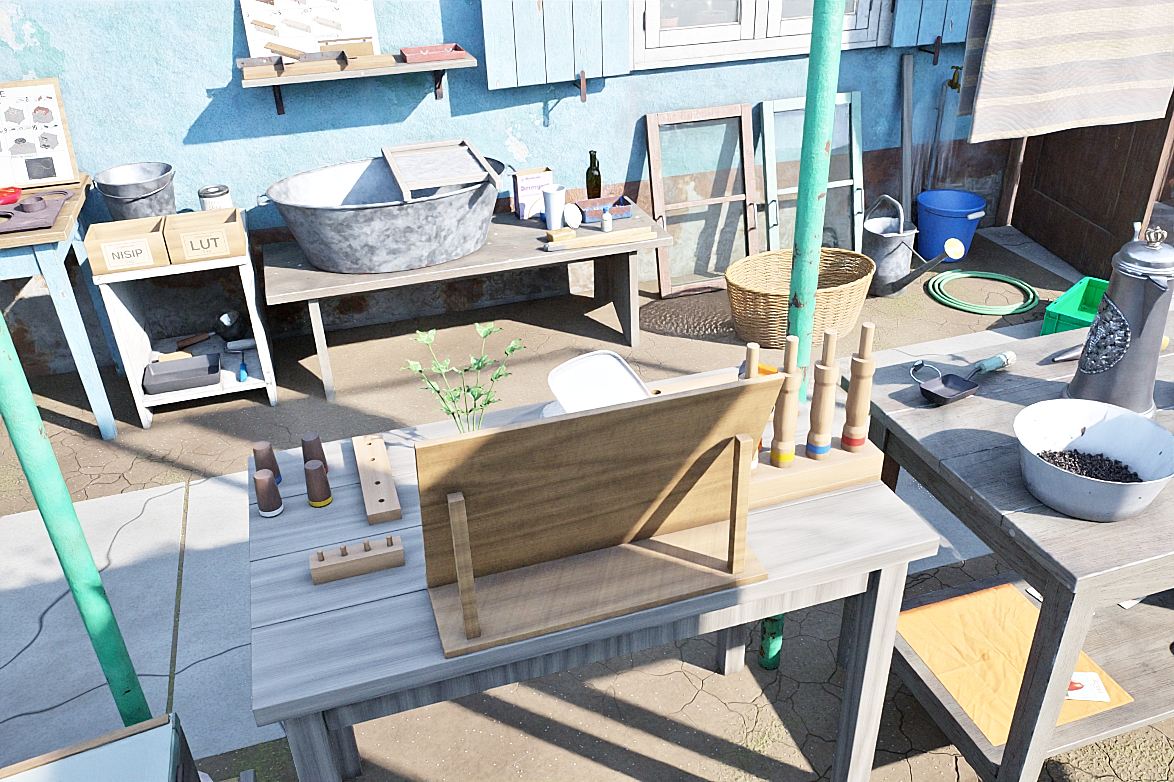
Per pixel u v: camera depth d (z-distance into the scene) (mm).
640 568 1325
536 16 3335
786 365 1381
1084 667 1894
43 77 3064
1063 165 4099
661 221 3837
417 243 3136
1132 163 3682
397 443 1643
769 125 3870
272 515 1469
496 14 3282
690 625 1364
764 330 3483
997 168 4390
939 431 1663
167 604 2423
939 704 1837
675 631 1360
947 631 1989
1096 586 1351
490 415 1714
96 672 2228
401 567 1360
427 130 3516
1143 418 1510
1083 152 3958
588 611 1254
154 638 2319
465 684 1283
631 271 3440
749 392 1158
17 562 2584
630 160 3817
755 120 3903
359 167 3426
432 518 1164
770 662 2163
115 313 2963
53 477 1496
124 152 3240
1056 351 1903
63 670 2236
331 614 1281
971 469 1562
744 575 1307
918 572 2448
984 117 1646
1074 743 1741
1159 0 1635
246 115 3302
